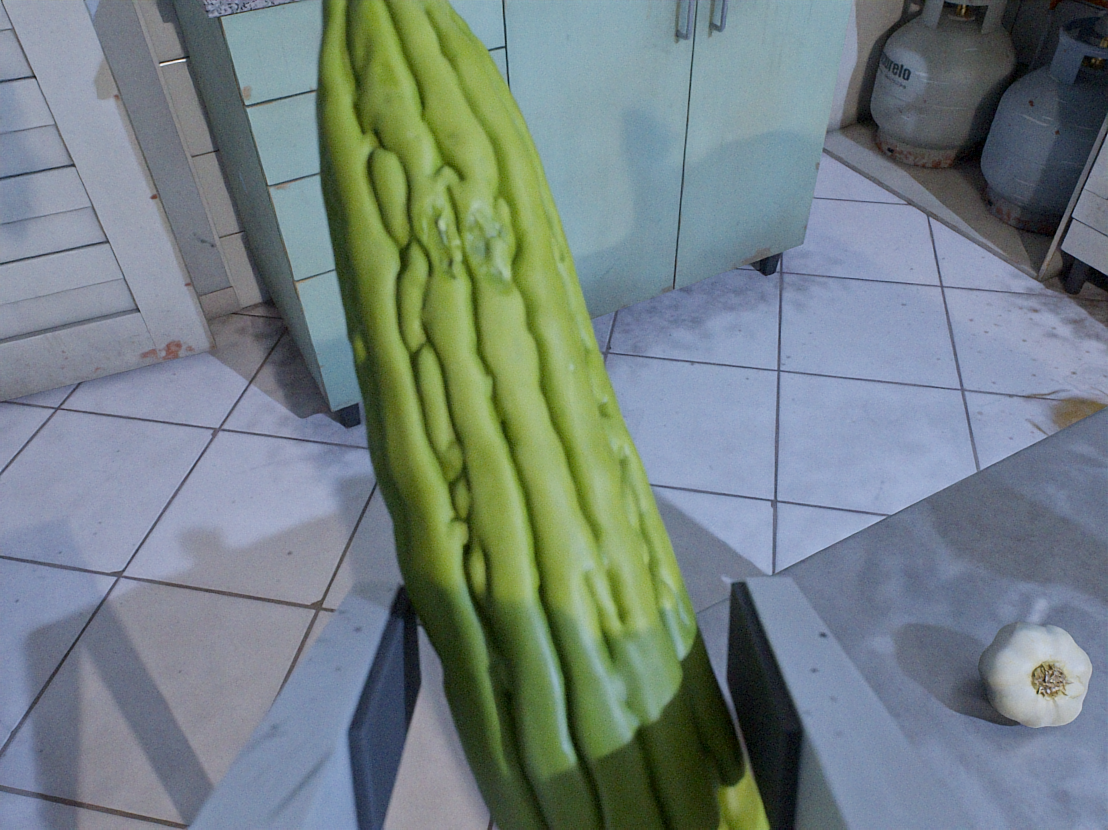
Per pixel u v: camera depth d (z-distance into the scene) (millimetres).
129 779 1298
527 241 116
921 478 1678
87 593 1543
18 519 1672
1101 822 388
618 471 115
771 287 2139
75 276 1776
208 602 1521
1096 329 1985
